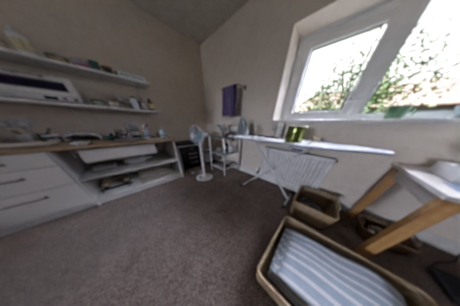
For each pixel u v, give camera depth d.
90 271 0.560
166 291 0.500
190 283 0.527
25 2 0.706
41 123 0.900
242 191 1.263
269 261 0.617
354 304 0.389
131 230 0.777
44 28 0.774
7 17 0.688
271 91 1.079
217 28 1.221
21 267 0.568
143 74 1.213
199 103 1.805
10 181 0.642
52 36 0.803
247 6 0.961
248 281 0.539
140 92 1.251
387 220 0.832
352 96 0.870
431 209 0.404
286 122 1.077
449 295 0.498
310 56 0.960
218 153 1.600
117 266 0.582
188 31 1.271
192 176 1.589
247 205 1.046
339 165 0.923
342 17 0.745
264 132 1.297
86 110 1.034
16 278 0.529
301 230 0.740
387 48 0.698
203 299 0.480
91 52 0.938
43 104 0.792
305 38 0.927
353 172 0.877
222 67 1.370
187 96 1.630
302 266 0.497
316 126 0.934
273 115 1.151
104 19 0.923
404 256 0.662
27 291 0.490
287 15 0.811
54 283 0.516
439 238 0.699
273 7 0.848
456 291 0.502
